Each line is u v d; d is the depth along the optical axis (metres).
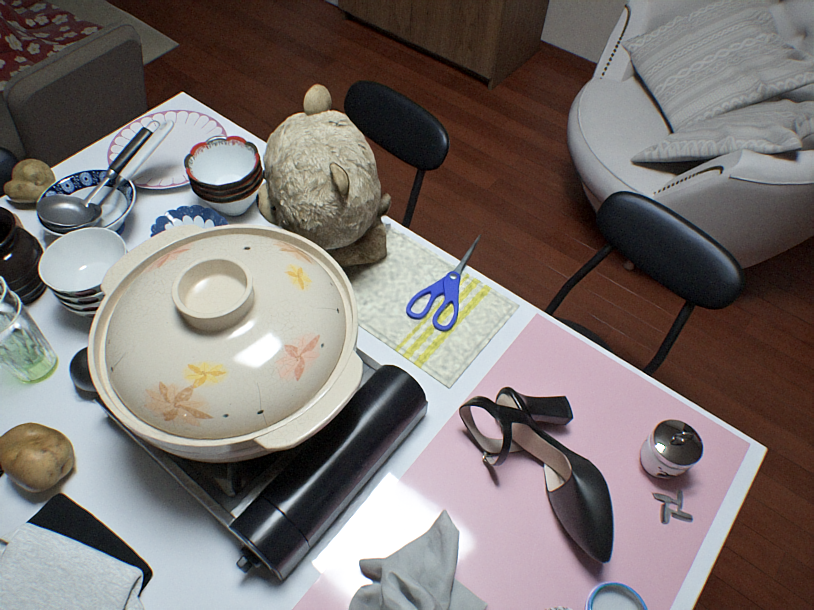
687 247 1.066
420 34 2.430
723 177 1.349
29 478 0.706
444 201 2.048
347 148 0.791
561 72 2.497
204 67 2.460
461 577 0.706
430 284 0.954
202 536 0.729
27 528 0.700
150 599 0.688
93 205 0.974
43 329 0.894
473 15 2.214
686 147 1.453
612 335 1.748
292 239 0.769
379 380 0.768
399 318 0.915
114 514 0.742
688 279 1.069
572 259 1.912
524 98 2.389
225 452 0.622
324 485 0.690
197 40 2.571
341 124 0.824
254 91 2.375
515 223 1.996
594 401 0.843
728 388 1.656
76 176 0.992
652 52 1.702
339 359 0.681
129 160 0.992
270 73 2.447
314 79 2.430
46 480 0.717
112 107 1.960
